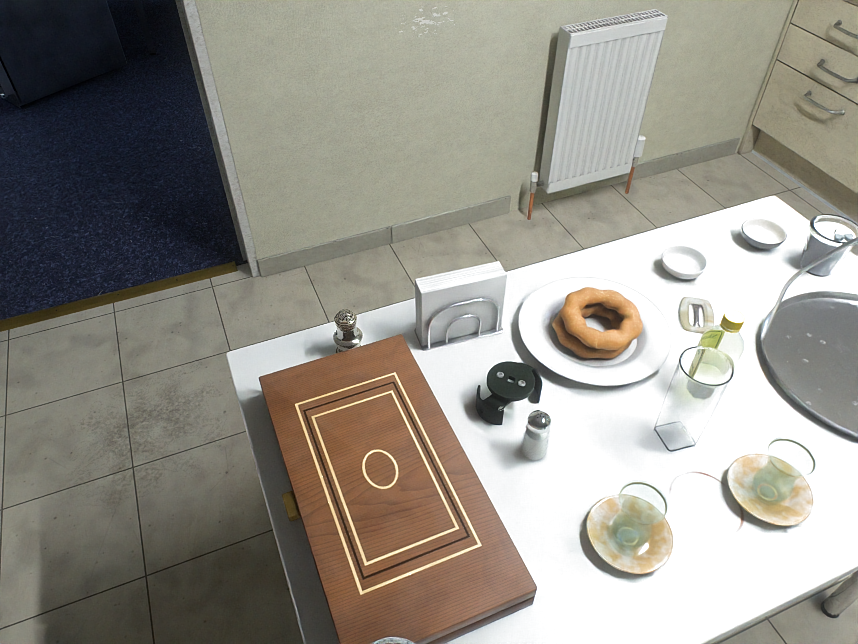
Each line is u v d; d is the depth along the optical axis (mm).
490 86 2241
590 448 1002
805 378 1090
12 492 1784
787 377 1092
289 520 884
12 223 2621
